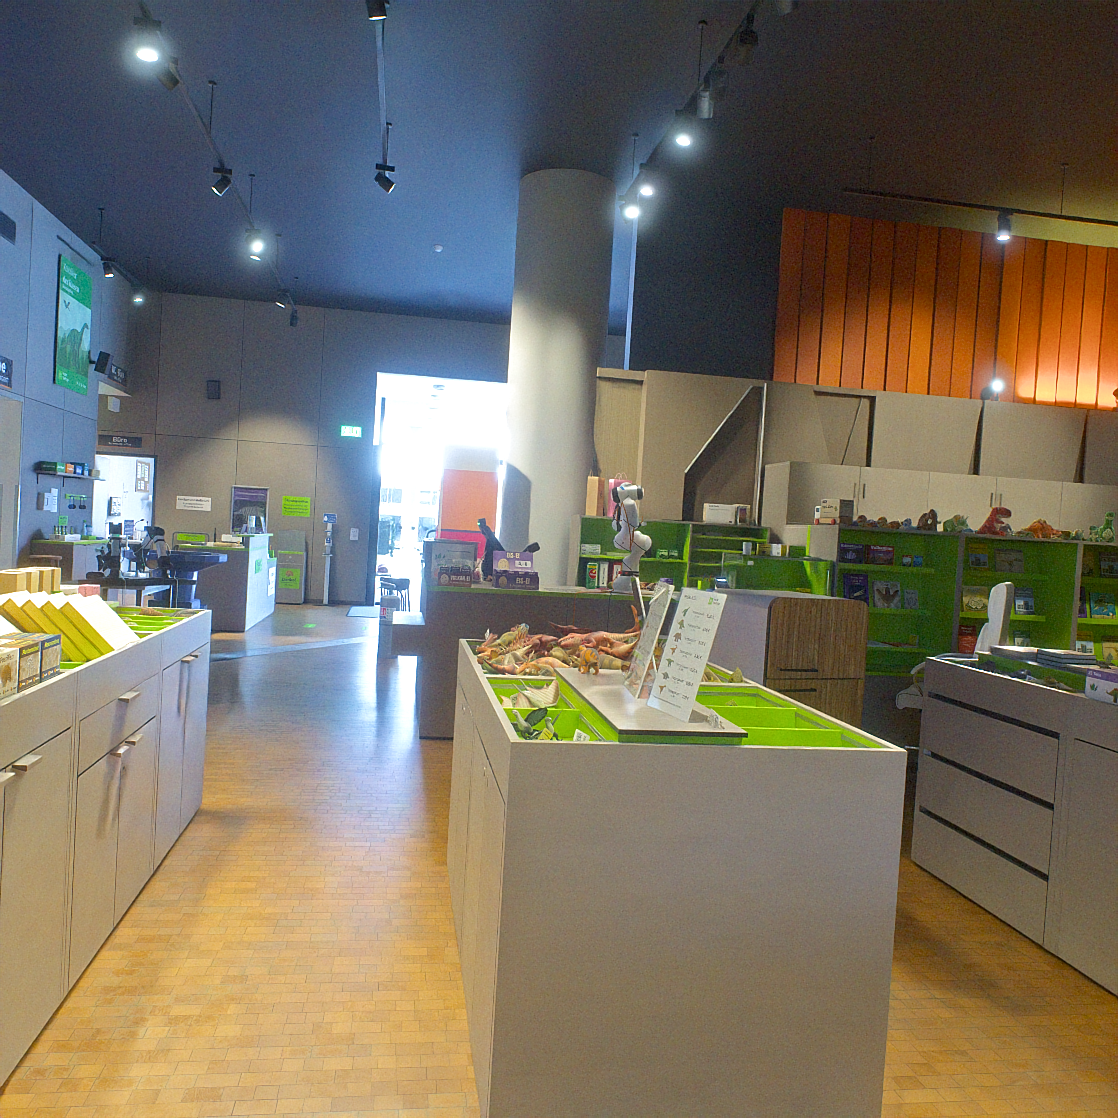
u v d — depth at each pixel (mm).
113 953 2803
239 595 10533
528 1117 1978
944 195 8487
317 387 14543
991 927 3403
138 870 3179
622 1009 2001
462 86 6947
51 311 10764
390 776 4940
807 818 2050
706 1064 2036
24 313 10019
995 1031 2656
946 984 2929
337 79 6955
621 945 1995
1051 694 3236
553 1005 1977
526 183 8597
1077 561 6507
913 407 8960
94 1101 2103
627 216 7730
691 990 2024
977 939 3289
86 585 3898
